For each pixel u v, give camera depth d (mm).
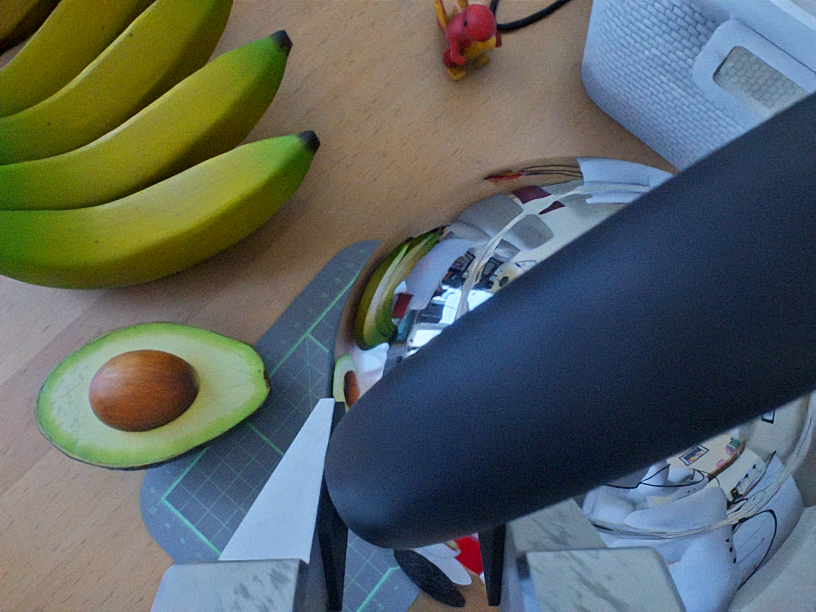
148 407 239
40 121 281
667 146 300
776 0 188
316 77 328
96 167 276
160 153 274
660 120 288
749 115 241
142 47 282
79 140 288
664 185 50
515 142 315
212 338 268
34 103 295
